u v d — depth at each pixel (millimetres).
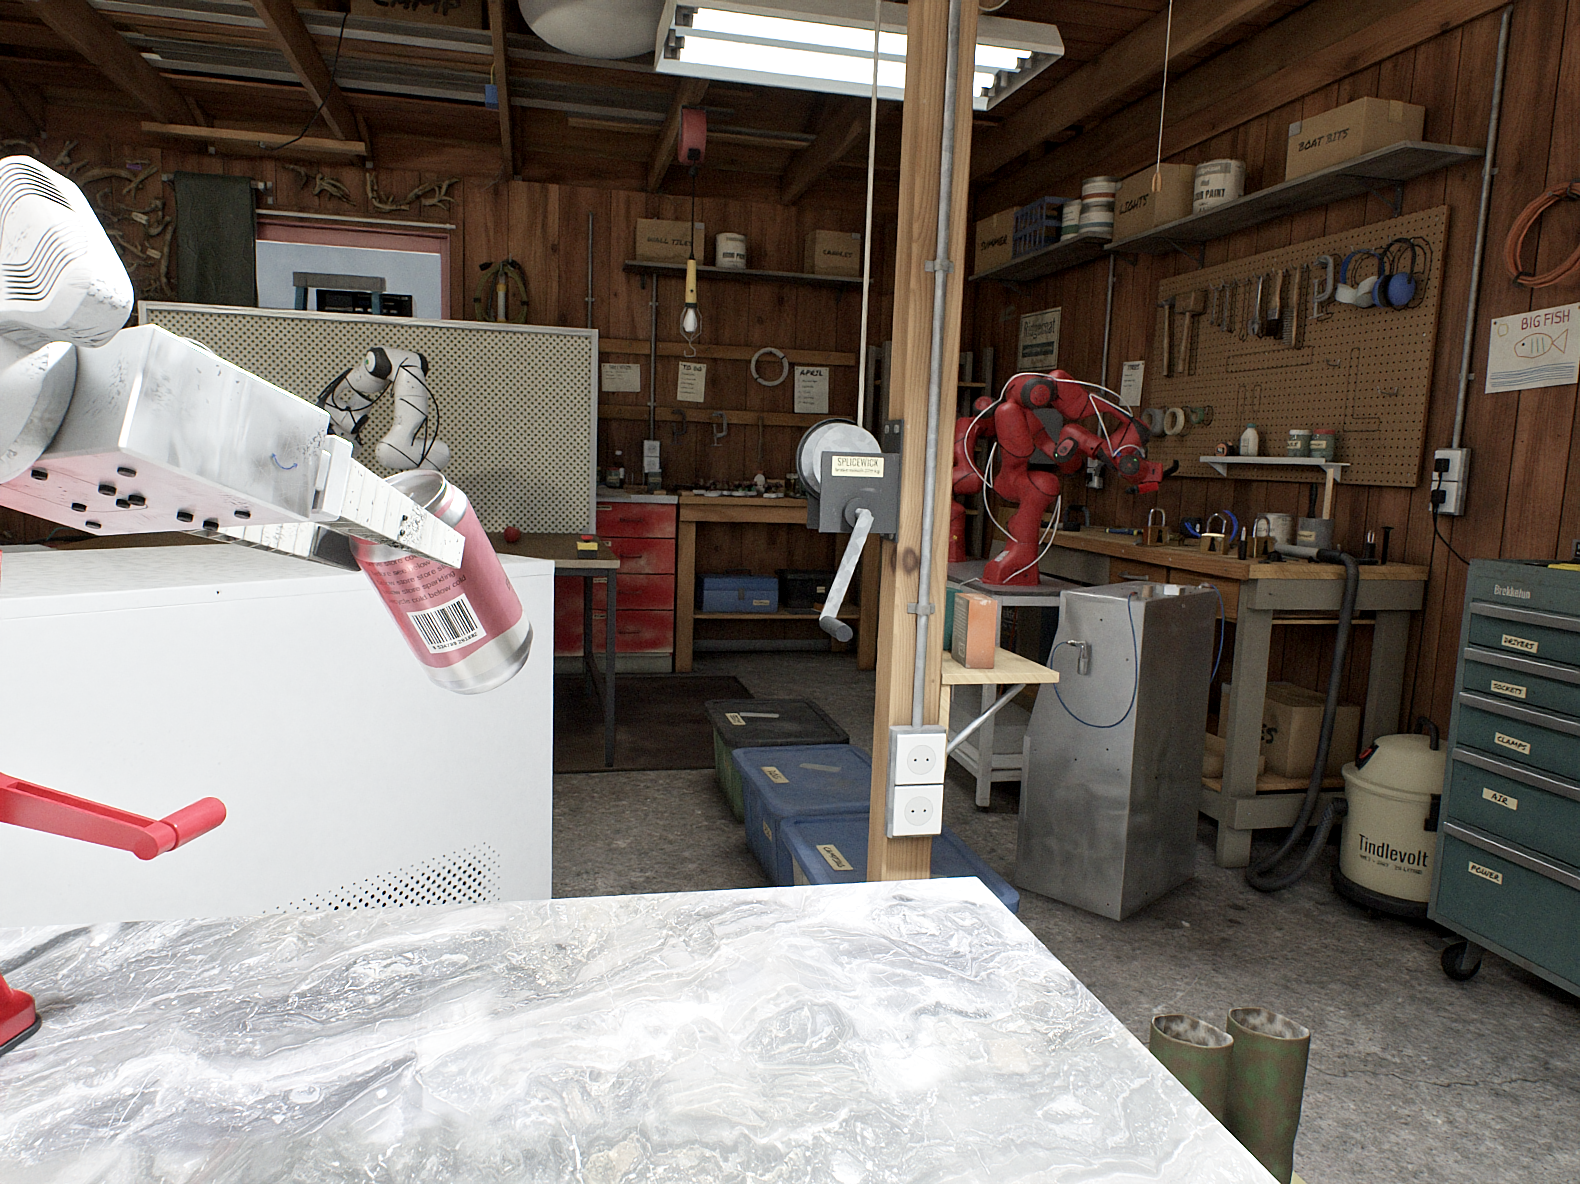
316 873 1823
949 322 1741
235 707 1684
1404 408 3217
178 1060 722
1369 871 2816
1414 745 2796
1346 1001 2398
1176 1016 1585
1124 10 3772
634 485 5818
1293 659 3720
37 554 1942
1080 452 4329
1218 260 4137
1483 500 2979
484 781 2079
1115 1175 639
